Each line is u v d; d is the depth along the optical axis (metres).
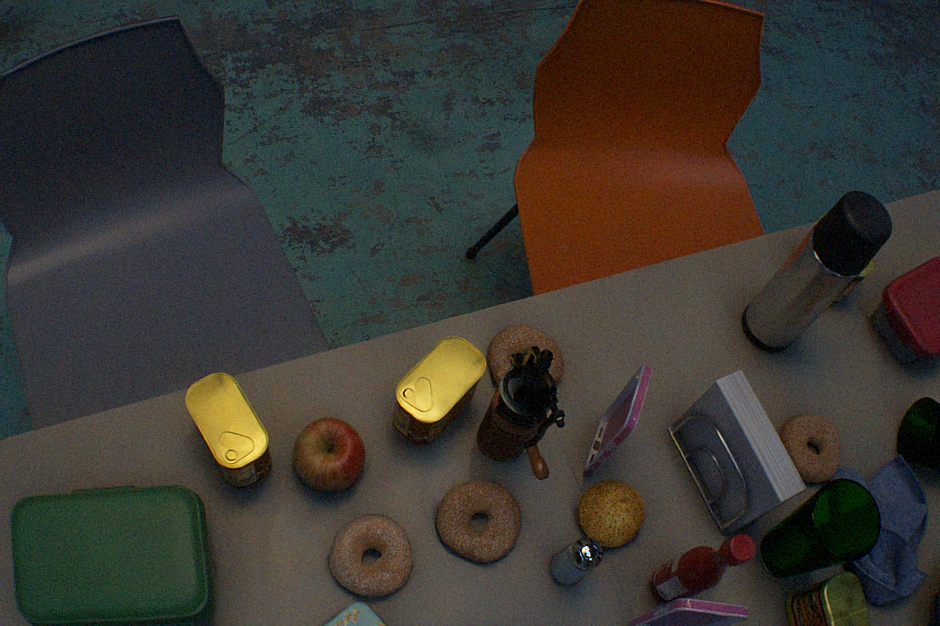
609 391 0.963
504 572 0.846
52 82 1.061
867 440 0.982
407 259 1.881
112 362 1.187
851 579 0.802
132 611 0.699
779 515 0.917
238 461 0.779
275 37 2.161
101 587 0.703
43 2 2.143
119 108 1.164
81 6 2.146
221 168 1.321
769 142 2.246
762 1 2.590
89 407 1.139
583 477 0.908
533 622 0.824
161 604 0.706
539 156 1.452
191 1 2.197
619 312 1.016
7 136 1.069
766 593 0.870
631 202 1.479
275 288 1.269
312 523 0.841
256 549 0.818
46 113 1.092
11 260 1.202
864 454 0.972
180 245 1.302
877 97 2.456
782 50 2.471
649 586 0.858
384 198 1.952
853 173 2.252
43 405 1.114
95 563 0.712
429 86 2.144
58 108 1.100
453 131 2.080
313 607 0.800
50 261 1.237
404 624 0.805
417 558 0.840
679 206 1.488
